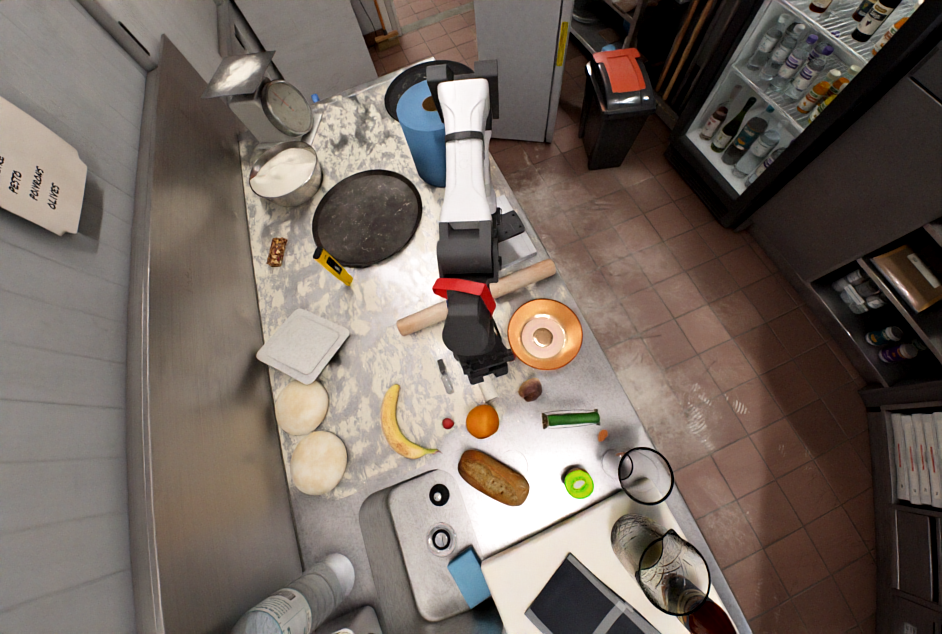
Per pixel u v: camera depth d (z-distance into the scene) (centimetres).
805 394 140.5
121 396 47.2
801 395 140.6
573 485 59.8
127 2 79.3
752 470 133.1
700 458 137.4
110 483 41.1
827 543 120.0
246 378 70.0
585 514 58.4
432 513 76.7
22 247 41.0
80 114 57.0
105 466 41.3
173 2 104.1
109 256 53.8
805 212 133.0
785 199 139.1
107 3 71.5
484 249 39.3
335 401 73.8
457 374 72.9
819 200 125.8
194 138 84.6
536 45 152.6
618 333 160.6
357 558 62.2
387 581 64.5
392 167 96.5
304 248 89.8
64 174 48.9
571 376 69.9
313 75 208.3
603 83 153.9
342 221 91.3
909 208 98.9
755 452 135.3
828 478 128.0
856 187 111.7
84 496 37.6
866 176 107.5
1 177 39.6
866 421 133.2
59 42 56.6
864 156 105.8
